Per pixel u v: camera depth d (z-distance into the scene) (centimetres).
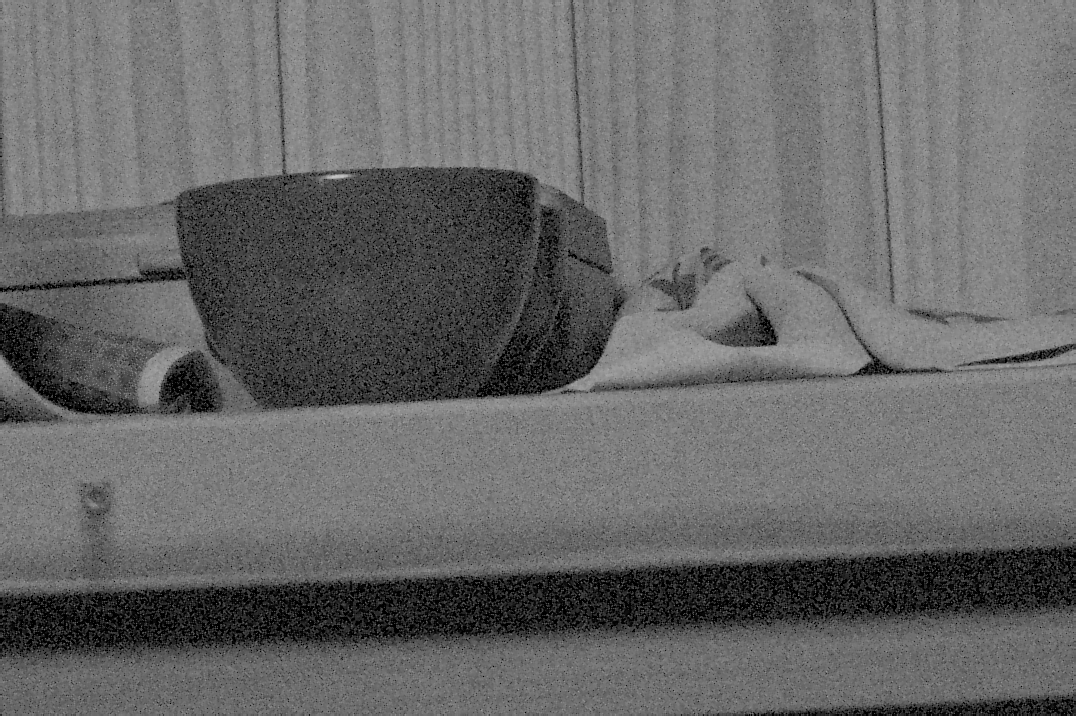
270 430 67.4
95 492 67.9
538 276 89.0
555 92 123.5
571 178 123.4
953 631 68.2
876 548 65.5
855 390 65.6
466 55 124.1
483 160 123.9
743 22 122.5
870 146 121.7
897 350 72.0
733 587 68.9
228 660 70.5
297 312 74.9
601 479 66.3
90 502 67.9
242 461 67.5
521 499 66.6
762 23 122.4
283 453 67.3
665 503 66.1
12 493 68.2
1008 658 68.0
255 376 76.9
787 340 75.8
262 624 70.4
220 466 67.5
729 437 66.0
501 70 123.9
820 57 122.1
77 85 126.4
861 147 121.8
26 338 88.0
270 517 67.4
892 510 65.5
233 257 75.4
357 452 67.1
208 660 70.6
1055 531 65.0
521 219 77.1
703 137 122.7
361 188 74.1
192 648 70.6
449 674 69.8
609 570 66.5
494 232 76.0
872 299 76.2
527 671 69.5
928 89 121.4
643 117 123.0
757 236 122.3
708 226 122.6
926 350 70.3
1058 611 67.9
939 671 68.2
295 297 74.8
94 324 101.7
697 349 73.2
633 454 66.3
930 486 65.4
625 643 69.2
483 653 69.7
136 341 88.3
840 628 68.5
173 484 67.7
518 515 66.6
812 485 65.7
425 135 124.2
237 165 125.3
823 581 68.6
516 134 123.7
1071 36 120.7
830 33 122.0
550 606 69.5
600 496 66.3
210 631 70.6
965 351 68.8
